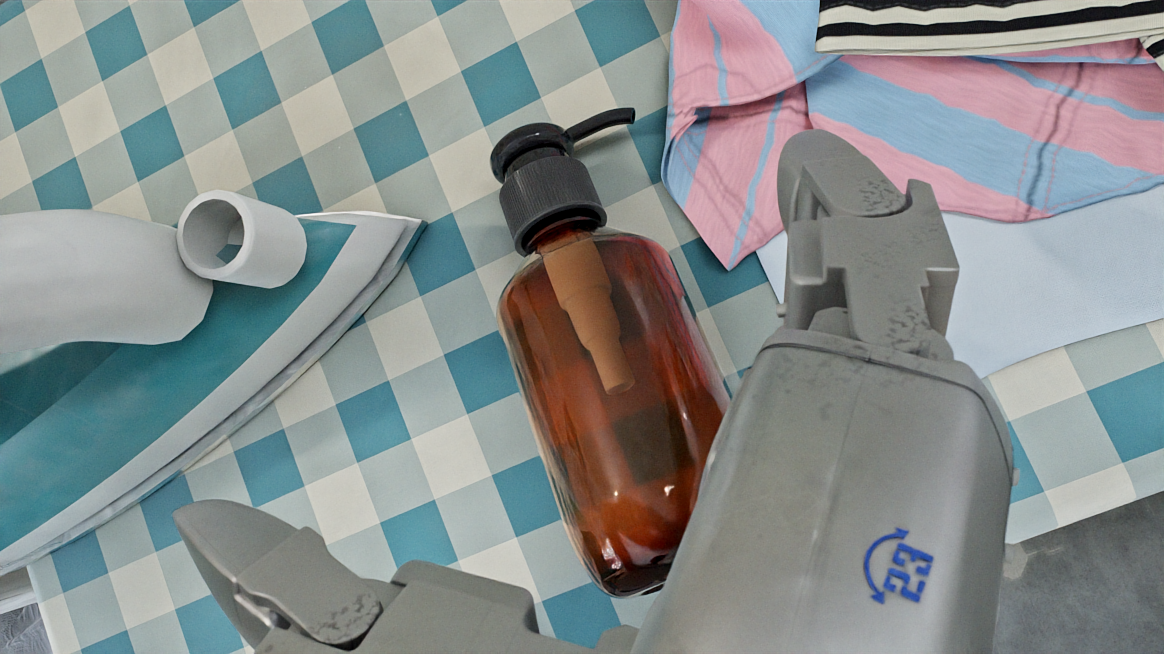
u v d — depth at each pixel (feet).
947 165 0.899
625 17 1.016
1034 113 0.894
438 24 1.073
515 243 0.926
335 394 1.081
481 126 1.052
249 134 1.129
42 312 0.724
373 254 1.005
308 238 0.931
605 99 1.017
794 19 0.884
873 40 0.852
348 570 0.431
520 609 0.401
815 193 0.556
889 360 0.374
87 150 1.189
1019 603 3.474
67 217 0.757
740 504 0.331
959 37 0.848
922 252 0.464
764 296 0.961
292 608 0.414
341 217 1.000
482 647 0.386
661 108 1.000
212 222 0.870
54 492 0.996
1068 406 0.883
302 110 1.112
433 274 1.057
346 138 1.095
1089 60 0.862
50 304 0.725
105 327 0.779
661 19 1.005
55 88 1.208
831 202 0.526
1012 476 0.375
